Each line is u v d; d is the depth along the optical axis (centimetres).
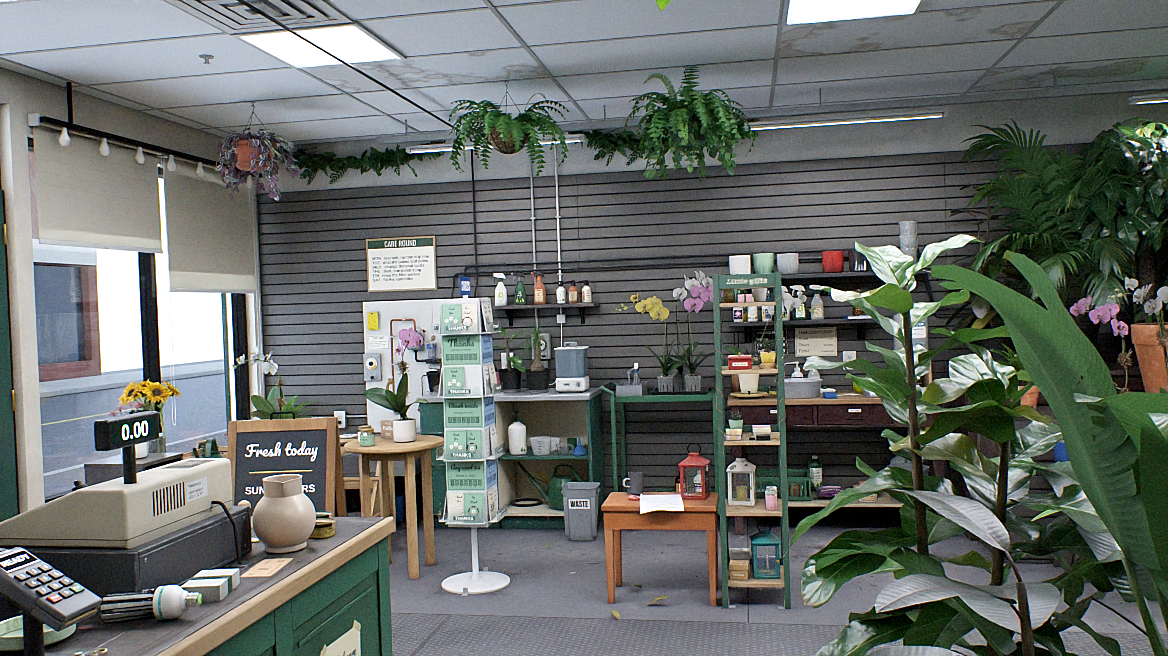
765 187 618.8
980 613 112.2
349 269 674.5
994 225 593.3
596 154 635.0
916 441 208.6
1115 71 541.4
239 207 659.8
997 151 591.7
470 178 657.9
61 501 177.4
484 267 655.8
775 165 617.2
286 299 684.2
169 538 183.3
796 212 615.6
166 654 149.9
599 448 628.3
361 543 224.4
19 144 462.6
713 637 399.7
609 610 441.4
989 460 207.2
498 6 387.0
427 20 403.3
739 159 623.3
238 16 382.6
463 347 479.1
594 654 384.8
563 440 647.2
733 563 445.3
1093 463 155.4
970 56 495.9
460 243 658.6
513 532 602.8
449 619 434.9
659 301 606.4
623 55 470.4
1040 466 208.9
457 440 479.6
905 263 216.4
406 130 607.5
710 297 592.4
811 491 603.9
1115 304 465.1
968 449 209.4
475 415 479.0
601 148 640.2
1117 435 146.6
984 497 207.5
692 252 628.8
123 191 536.5
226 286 639.6
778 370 432.1
